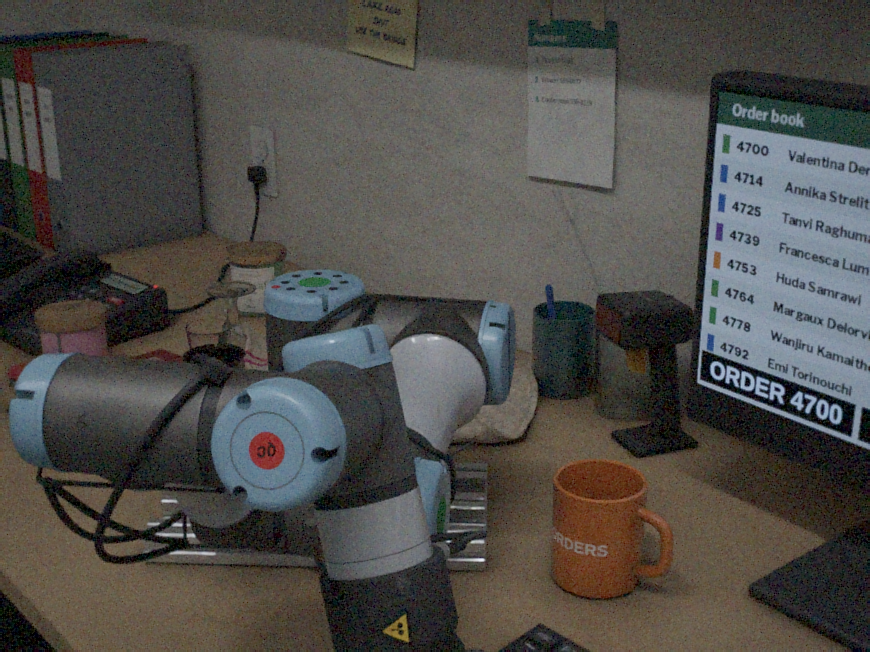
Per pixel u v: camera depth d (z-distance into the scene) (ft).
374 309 3.210
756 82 3.075
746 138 3.131
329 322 3.191
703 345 3.414
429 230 5.319
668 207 4.227
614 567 3.126
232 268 5.377
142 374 1.912
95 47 6.338
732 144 3.173
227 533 2.520
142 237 6.568
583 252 4.606
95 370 1.930
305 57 5.757
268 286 3.271
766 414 3.285
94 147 6.236
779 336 3.185
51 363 1.957
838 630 2.951
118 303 5.094
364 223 5.696
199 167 6.838
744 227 3.201
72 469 1.955
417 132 5.225
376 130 5.452
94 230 6.360
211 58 6.451
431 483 2.461
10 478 3.872
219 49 6.364
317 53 5.672
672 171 4.175
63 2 7.675
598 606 3.140
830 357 3.066
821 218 2.996
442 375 2.946
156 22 6.840
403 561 2.106
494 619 3.086
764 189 3.120
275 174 6.194
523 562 3.357
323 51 5.630
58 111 6.051
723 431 3.433
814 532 3.505
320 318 3.177
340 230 5.868
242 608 3.140
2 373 4.765
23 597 3.216
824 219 2.989
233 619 3.091
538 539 3.479
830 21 3.570
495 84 4.770
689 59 4.006
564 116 4.499
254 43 6.082
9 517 3.620
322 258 6.052
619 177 4.373
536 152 4.647
